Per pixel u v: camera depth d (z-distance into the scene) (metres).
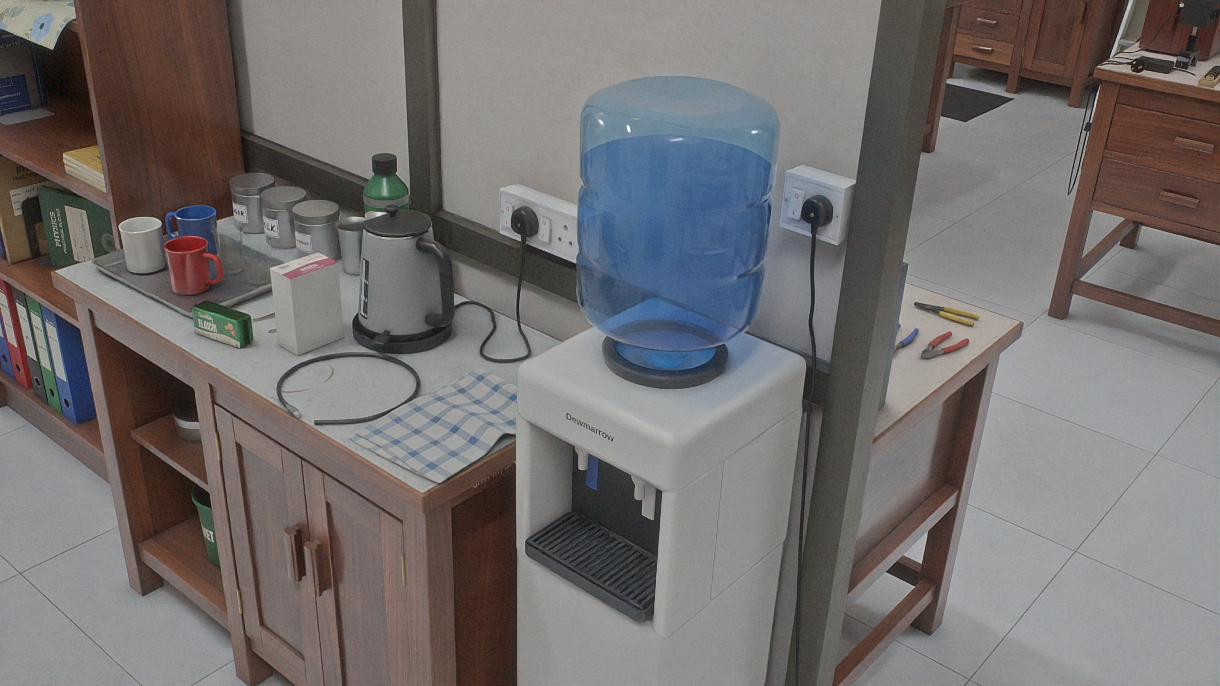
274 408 1.938
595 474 1.808
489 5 2.062
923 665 2.594
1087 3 6.171
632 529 1.849
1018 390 3.674
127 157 2.466
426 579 1.853
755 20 1.719
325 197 2.588
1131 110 3.733
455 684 2.005
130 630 2.603
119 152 2.449
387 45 2.278
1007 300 4.241
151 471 2.603
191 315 2.184
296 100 2.537
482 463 1.819
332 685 2.209
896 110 1.591
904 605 2.548
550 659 1.926
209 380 2.057
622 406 1.634
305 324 2.077
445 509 1.827
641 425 1.603
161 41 2.439
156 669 2.503
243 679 2.472
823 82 1.680
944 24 5.371
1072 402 3.621
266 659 2.390
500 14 2.052
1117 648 2.664
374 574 1.977
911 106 1.585
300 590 2.163
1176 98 3.643
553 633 1.895
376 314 2.093
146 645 2.564
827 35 1.650
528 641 1.950
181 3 2.445
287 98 2.556
